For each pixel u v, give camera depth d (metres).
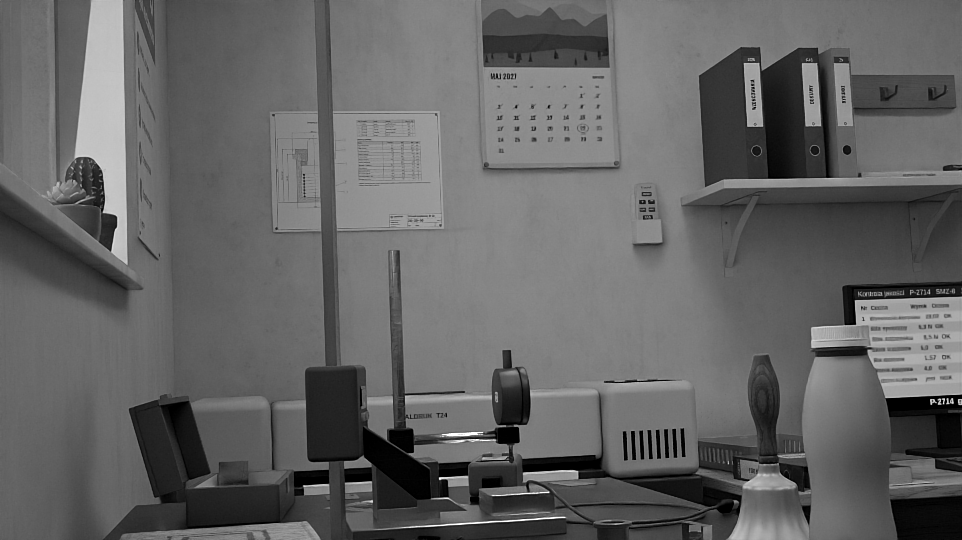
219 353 2.924
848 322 3.015
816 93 2.934
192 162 2.951
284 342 2.953
